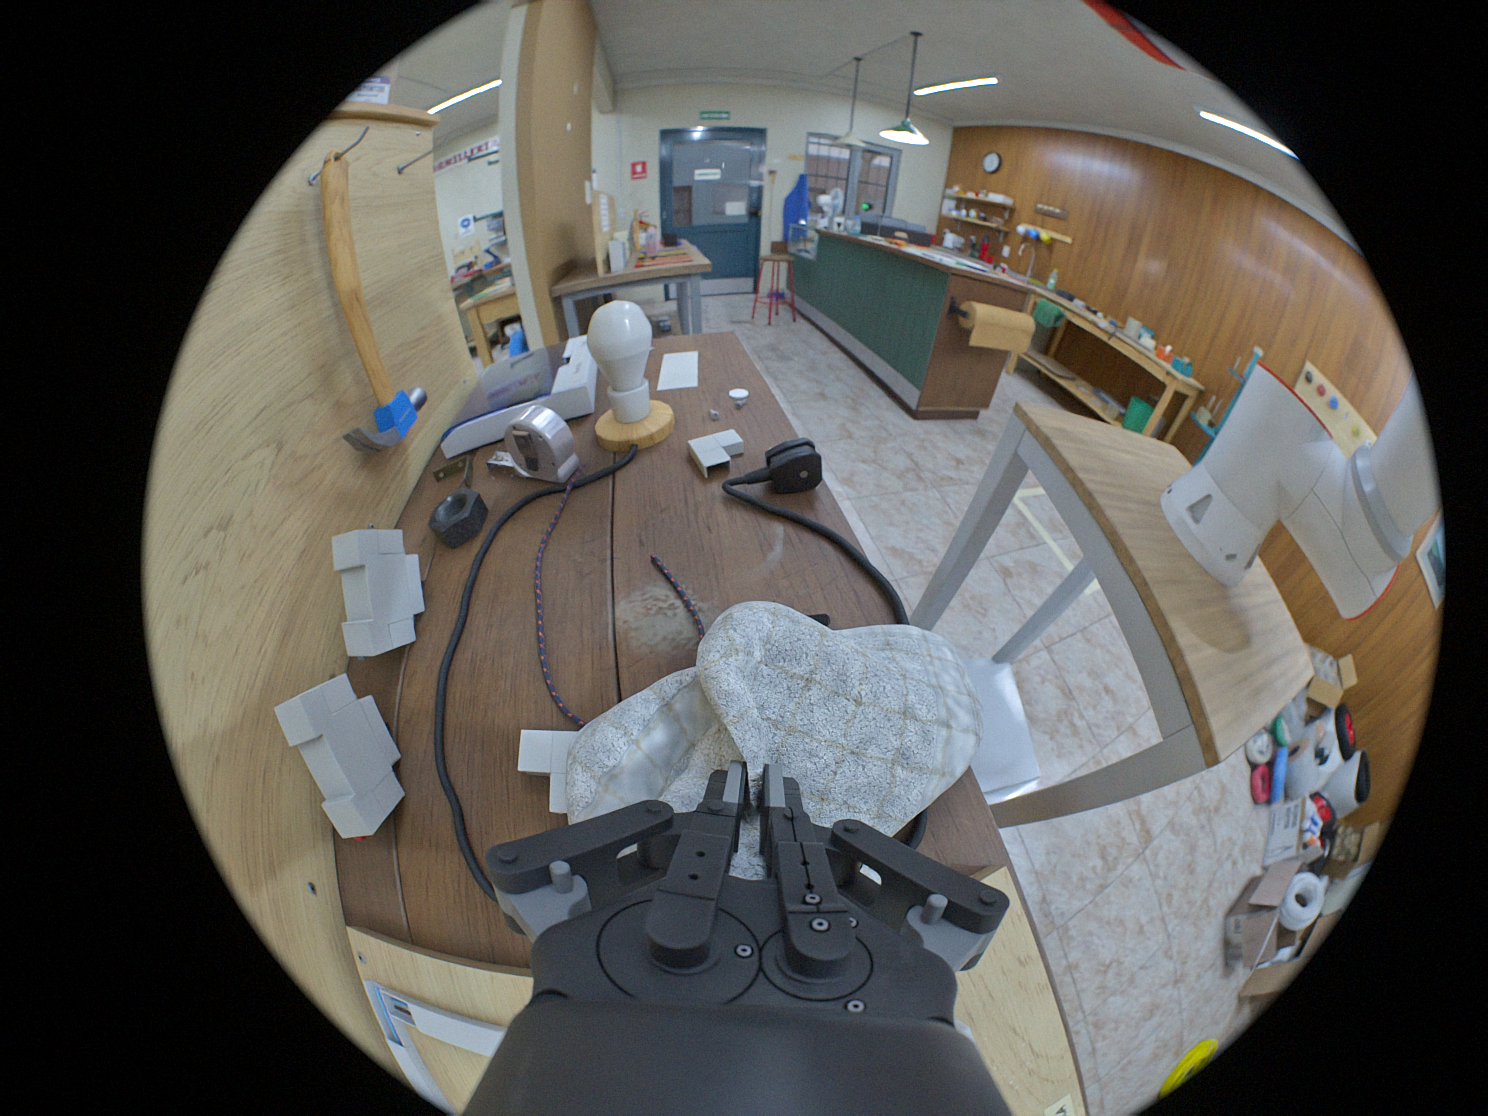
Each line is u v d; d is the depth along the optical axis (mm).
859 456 1820
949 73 1143
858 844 94
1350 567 90
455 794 143
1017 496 1747
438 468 323
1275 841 461
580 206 1314
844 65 1350
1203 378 1533
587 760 145
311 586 141
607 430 335
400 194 133
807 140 2488
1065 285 2385
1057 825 825
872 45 942
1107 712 1051
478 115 946
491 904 111
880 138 2510
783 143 2462
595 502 295
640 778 151
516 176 617
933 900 68
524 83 313
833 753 160
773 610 189
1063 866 739
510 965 90
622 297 3439
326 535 162
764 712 171
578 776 140
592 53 601
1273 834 501
